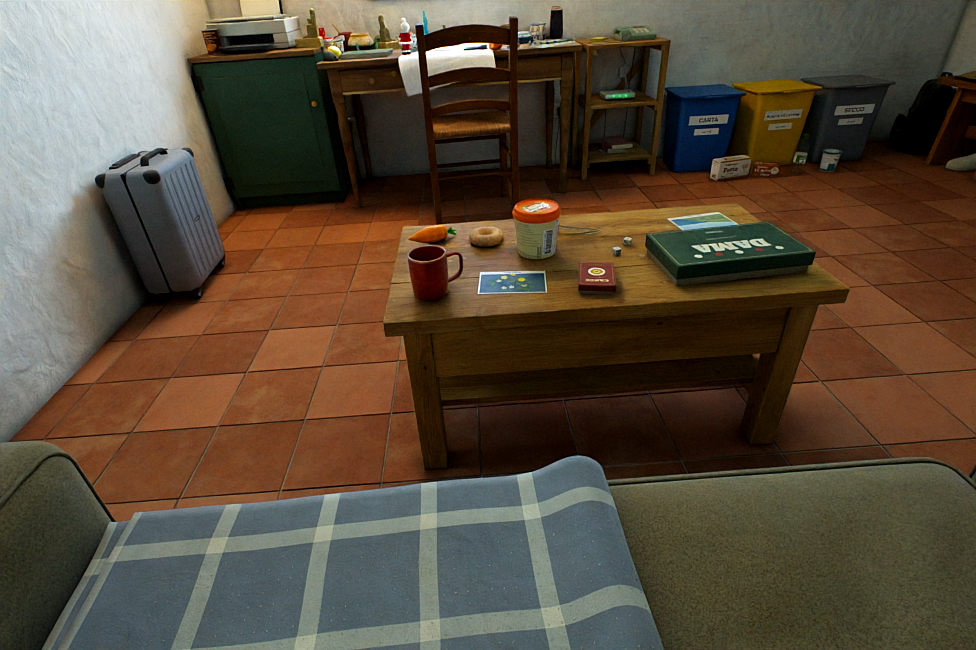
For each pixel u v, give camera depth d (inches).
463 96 126.41
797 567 23.21
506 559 23.80
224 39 105.50
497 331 43.70
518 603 22.08
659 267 46.04
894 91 130.26
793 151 122.73
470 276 46.87
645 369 52.39
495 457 52.63
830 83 117.20
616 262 47.52
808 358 62.95
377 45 110.64
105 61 79.65
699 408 56.85
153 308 83.02
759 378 49.27
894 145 132.77
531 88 126.20
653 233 47.69
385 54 101.31
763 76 127.08
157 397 64.11
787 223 96.38
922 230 90.62
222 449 55.82
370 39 112.05
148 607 22.83
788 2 119.05
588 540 23.25
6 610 20.74
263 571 23.97
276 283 87.90
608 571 21.82
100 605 22.96
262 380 65.57
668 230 52.79
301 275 89.94
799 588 22.58
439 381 52.69
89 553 25.38
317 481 51.33
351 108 126.63
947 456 49.44
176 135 97.88
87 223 73.46
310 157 114.03
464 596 22.47
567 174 128.29
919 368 60.27
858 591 22.49
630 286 43.69
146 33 90.78
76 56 73.61
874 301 72.62
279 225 110.58
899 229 91.49
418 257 44.28
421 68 88.42
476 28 85.13
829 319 69.62
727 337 45.10
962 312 69.15
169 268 80.30
